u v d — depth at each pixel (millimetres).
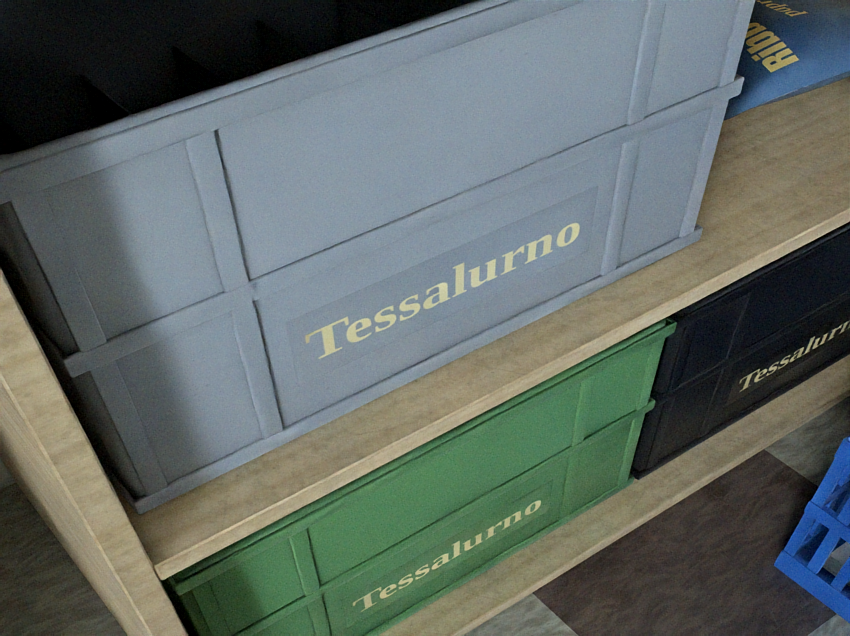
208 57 744
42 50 668
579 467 887
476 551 880
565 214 605
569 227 617
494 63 483
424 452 705
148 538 554
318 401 589
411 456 701
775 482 1057
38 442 426
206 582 651
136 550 520
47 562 1001
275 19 755
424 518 777
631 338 779
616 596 964
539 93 517
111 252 427
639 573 982
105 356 463
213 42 738
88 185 398
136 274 443
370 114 459
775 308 899
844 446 814
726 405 996
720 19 563
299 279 503
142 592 550
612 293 689
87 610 962
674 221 687
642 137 597
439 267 568
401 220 518
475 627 901
